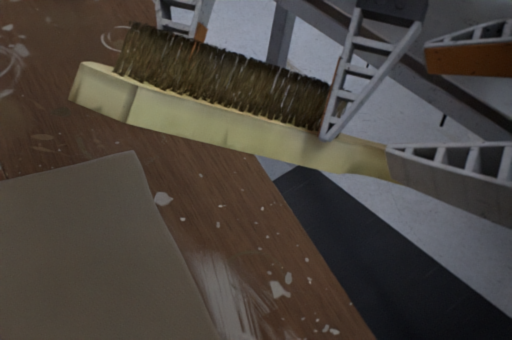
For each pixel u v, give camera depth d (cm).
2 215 75.4
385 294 142.7
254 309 70.3
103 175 79.3
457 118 91.8
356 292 142.6
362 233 151.4
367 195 202.4
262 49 237.6
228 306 70.3
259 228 76.2
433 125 220.5
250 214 77.2
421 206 201.1
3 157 80.3
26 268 71.5
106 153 81.4
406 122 220.6
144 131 83.7
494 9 99.5
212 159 81.7
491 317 140.7
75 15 95.7
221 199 78.3
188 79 42.3
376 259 147.6
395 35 94.9
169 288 71.1
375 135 216.7
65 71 89.1
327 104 45.2
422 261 147.9
